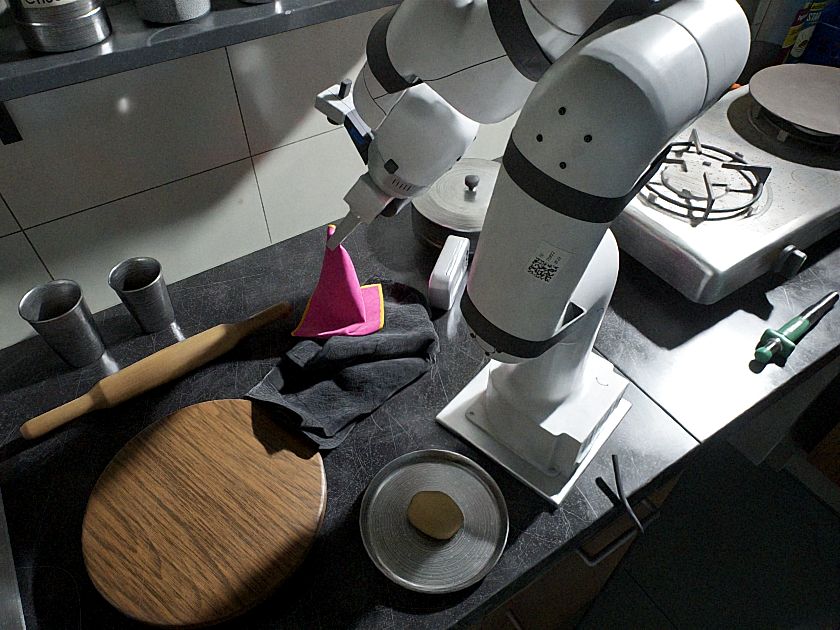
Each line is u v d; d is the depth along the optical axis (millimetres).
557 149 325
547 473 663
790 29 1174
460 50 450
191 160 795
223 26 593
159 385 751
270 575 569
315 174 921
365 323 804
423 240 939
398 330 782
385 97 523
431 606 583
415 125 538
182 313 853
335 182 952
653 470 681
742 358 790
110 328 835
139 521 606
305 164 899
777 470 1587
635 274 902
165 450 662
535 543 624
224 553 584
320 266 919
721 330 824
